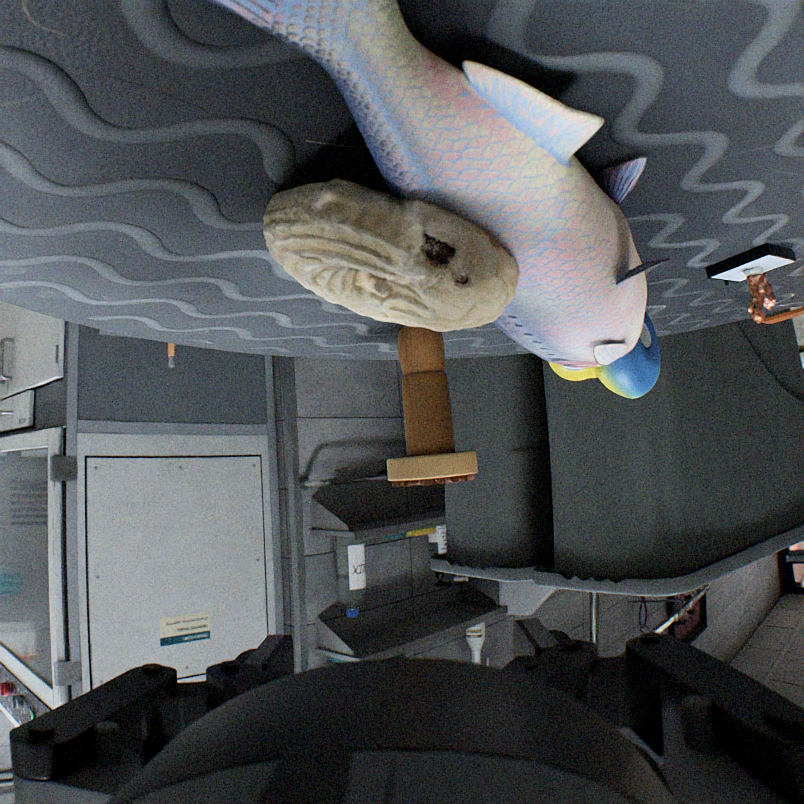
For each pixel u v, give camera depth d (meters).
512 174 0.107
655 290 0.261
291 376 1.917
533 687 0.059
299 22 0.084
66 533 1.474
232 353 1.899
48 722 0.101
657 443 0.666
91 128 0.120
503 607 1.912
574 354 0.182
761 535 0.647
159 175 0.140
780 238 0.198
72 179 0.140
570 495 0.785
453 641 1.990
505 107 0.099
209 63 0.102
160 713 0.133
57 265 0.195
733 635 3.617
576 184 0.115
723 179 0.147
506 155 0.104
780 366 0.769
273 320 0.274
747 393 0.714
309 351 0.348
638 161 0.133
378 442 2.044
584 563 0.733
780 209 0.169
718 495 0.648
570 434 0.804
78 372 1.618
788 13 0.082
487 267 0.119
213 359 1.856
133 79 0.105
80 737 0.099
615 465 0.715
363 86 0.094
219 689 0.129
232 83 0.108
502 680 0.060
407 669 0.063
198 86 0.108
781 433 0.716
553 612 2.353
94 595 1.460
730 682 0.084
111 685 0.129
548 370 0.869
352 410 2.019
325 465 1.897
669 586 0.584
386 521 1.879
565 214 0.117
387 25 0.082
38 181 0.140
